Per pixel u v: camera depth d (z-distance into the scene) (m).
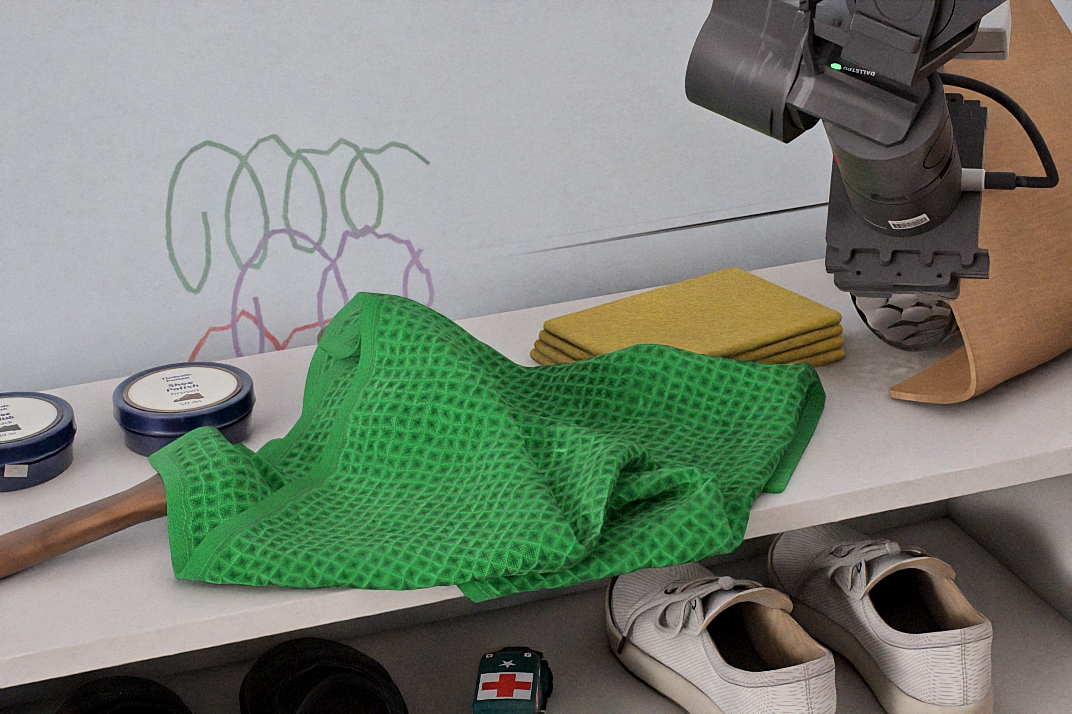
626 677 1.520
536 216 1.563
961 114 1.255
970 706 1.418
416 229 1.541
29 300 1.477
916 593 1.560
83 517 1.261
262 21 1.464
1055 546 1.558
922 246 1.240
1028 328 1.380
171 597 1.229
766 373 1.375
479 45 1.512
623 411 1.378
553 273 1.581
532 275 1.577
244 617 1.214
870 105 1.151
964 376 1.418
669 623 1.482
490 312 1.576
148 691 1.461
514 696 1.416
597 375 1.393
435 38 1.502
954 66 1.376
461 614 1.604
